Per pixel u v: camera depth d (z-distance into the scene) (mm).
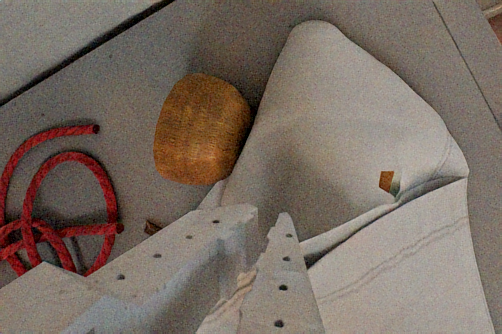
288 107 170
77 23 255
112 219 239
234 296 178
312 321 73
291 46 197
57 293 65
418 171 164
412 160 161
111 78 258
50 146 270
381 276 135
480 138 181
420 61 194
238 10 232
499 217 175
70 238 256
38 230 266
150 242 96
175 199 232
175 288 85
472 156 181
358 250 125
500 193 176
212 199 222
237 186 179
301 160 154
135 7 265
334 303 122
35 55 271
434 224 160
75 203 258
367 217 131
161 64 246
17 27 231
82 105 264
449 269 164
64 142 266
